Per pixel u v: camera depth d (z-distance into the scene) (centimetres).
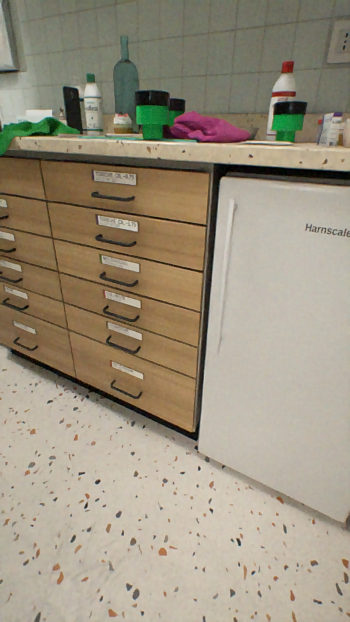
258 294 66.3
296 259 59.6
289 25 83.4
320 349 64.5
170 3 94.7
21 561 76.3
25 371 136.2
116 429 110.6
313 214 55.0
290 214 56.8
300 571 75.6
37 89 130.7
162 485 93.4
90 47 112.4
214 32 92.3
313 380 68.2
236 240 63.9
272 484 87.7
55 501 88.8
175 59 100.3
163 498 90.1
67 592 71.3
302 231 57.0
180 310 78.6
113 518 85.2
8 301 117.3
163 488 92.6
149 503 88.8
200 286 72.8
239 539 81.4
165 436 108.5
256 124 95.9
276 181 56.5
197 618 67.9
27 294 109.0
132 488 92.4
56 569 75.0
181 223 68.7
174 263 73.7
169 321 81.9
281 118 72.5
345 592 72.3
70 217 84.1
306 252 58.2
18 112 140.6
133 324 89.1
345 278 56.7
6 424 111.6
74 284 94.6
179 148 60.0
